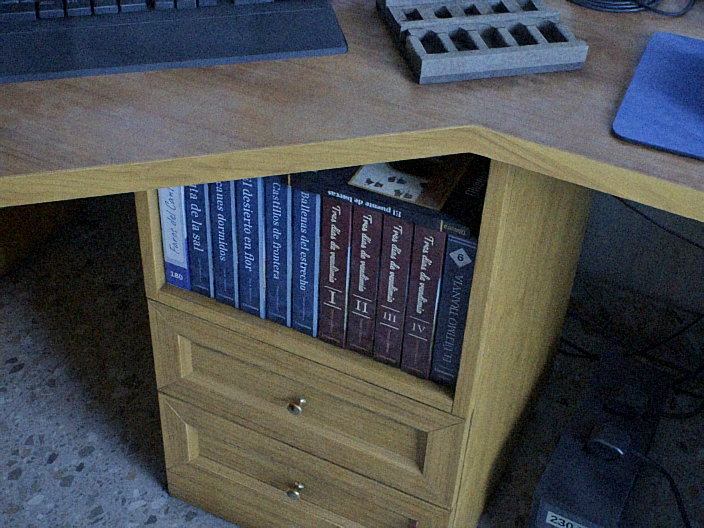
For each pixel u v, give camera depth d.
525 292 1.165
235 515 1.394
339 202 1.009
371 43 0.940
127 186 0.801
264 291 1.132
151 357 1.634
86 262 1.796
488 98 0.878
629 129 0.844
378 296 1.060
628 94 0.885
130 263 1.798
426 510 1.204
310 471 1.259
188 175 0.809
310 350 1.131
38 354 1.629
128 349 1.645
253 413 1.242
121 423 1.532
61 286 1.747
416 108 0.862
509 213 0.941
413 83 0.891
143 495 1.438
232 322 1.162
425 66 0.877
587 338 1.708
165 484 1.454
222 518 1.412
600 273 1.686
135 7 0.929
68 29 0.908
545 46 0.900
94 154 0.794
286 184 1.010
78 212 1.897
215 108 0.849
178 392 1.285
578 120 0.858
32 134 0.810
